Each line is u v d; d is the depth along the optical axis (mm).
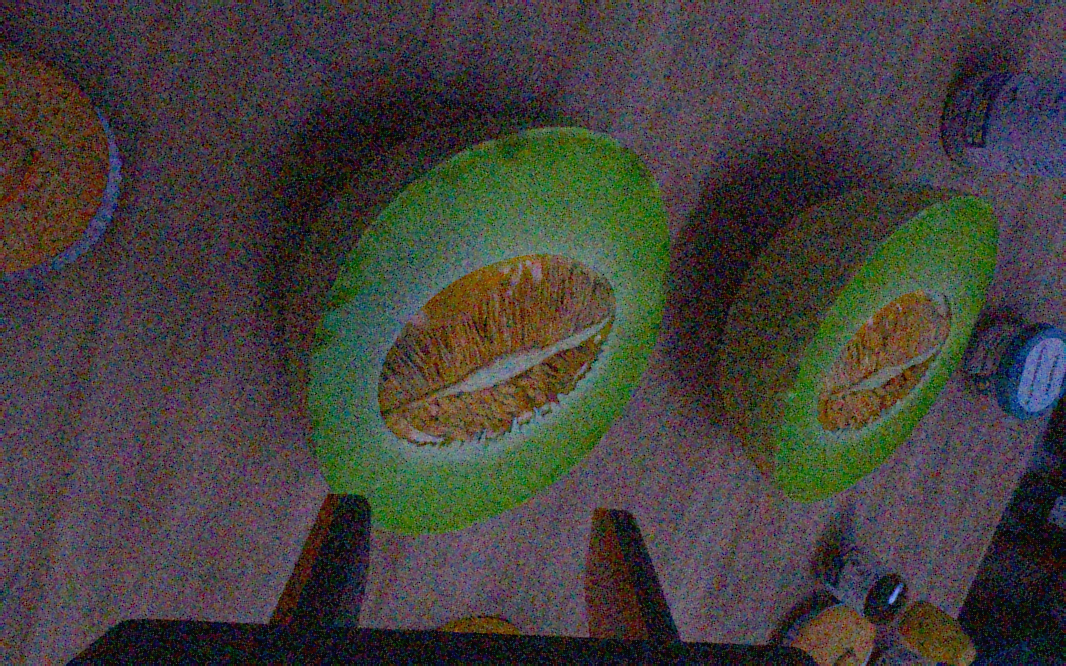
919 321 373
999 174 472
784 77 392
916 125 436
